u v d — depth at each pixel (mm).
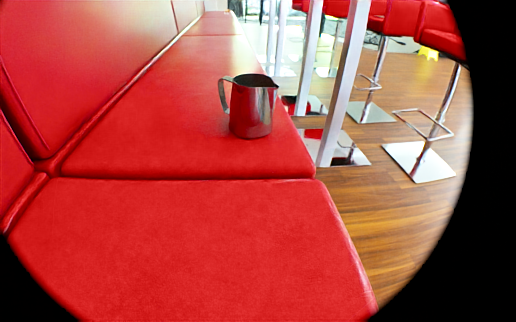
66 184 331
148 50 921
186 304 193
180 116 521
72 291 193
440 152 1412
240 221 277
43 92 370
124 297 196
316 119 1877
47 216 275
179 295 201
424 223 942
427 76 2899
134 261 230
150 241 253
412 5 1299
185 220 280
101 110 559
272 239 254
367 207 1075
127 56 724
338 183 1236
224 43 1266
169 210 294
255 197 311
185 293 202
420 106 2061
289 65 3273
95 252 236
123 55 696
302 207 293
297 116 1928
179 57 993
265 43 4719
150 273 219
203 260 233
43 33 376
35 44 356
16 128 329
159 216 285
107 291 199
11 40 304
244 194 316
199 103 585
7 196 268
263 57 3655
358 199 1126
